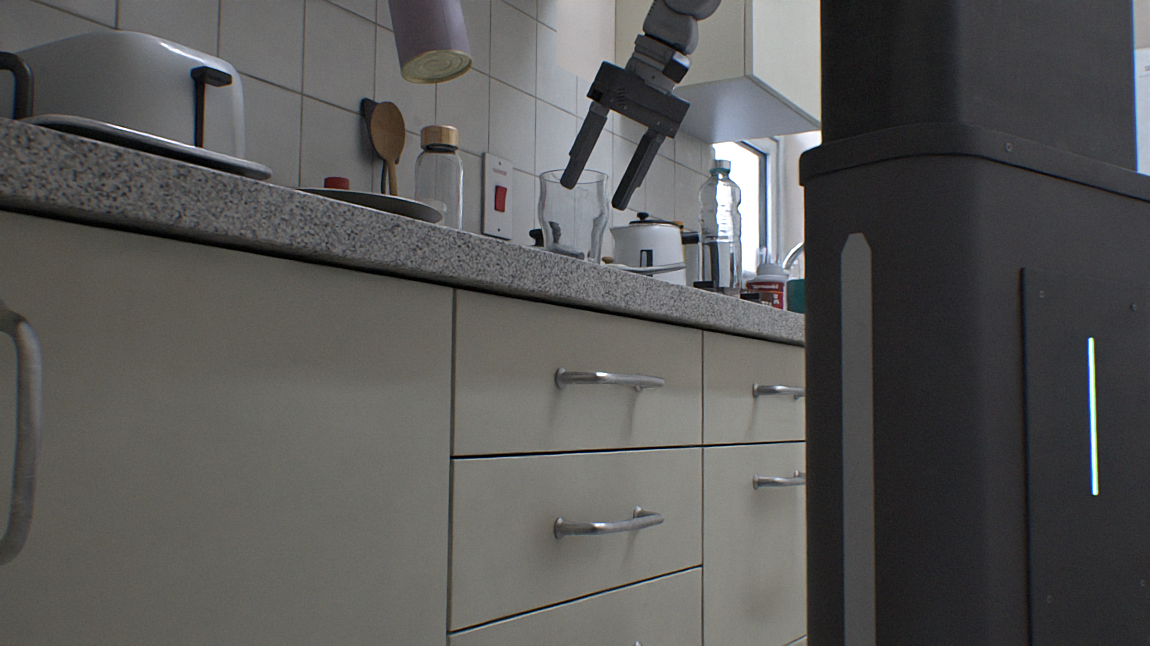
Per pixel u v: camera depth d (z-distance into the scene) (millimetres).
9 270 583
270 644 730
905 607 516
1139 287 617
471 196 1905
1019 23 586
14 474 541
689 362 1306
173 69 991
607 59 2359
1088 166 590
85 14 1270
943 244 522
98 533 623
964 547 511
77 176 592
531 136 2076
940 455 514
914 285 524
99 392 626
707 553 1333
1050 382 554
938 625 508
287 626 744
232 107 1048
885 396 530
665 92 1299
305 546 760
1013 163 545
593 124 1292
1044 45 601
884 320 533
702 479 1331
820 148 569
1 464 576
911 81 548
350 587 797
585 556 1084
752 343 1479
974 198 527
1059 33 611
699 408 1326
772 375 1539
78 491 613
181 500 673
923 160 527
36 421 544
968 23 556
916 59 548
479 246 907
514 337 990
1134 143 659
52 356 602
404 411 855
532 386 1012
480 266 907
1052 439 552
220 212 675
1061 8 614
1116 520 586
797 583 1599
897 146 532
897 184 532
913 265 525
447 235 871
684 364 1294
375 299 831
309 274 772
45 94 996
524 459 997
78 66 977
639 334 1198
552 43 2152
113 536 631
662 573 1227
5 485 577
